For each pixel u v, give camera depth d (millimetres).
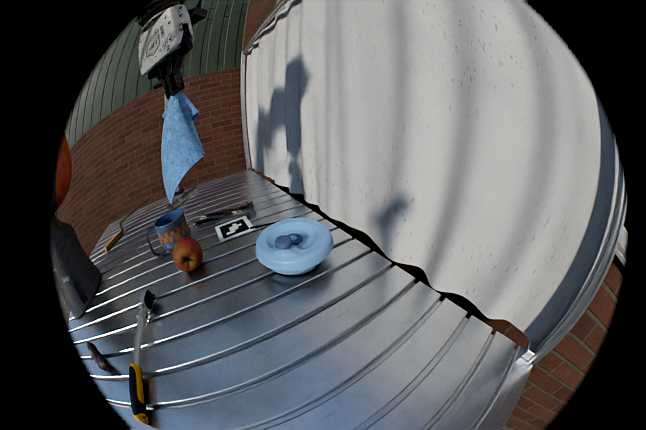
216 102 1491
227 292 288
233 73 1434
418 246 320
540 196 132
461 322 235
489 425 71
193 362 163
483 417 88
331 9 245
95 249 312
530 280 162
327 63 337
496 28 73
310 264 295
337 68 313
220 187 784
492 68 115
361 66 271
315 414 134
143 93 855
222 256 370
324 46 324
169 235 330
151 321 196
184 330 201
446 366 171
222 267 336
